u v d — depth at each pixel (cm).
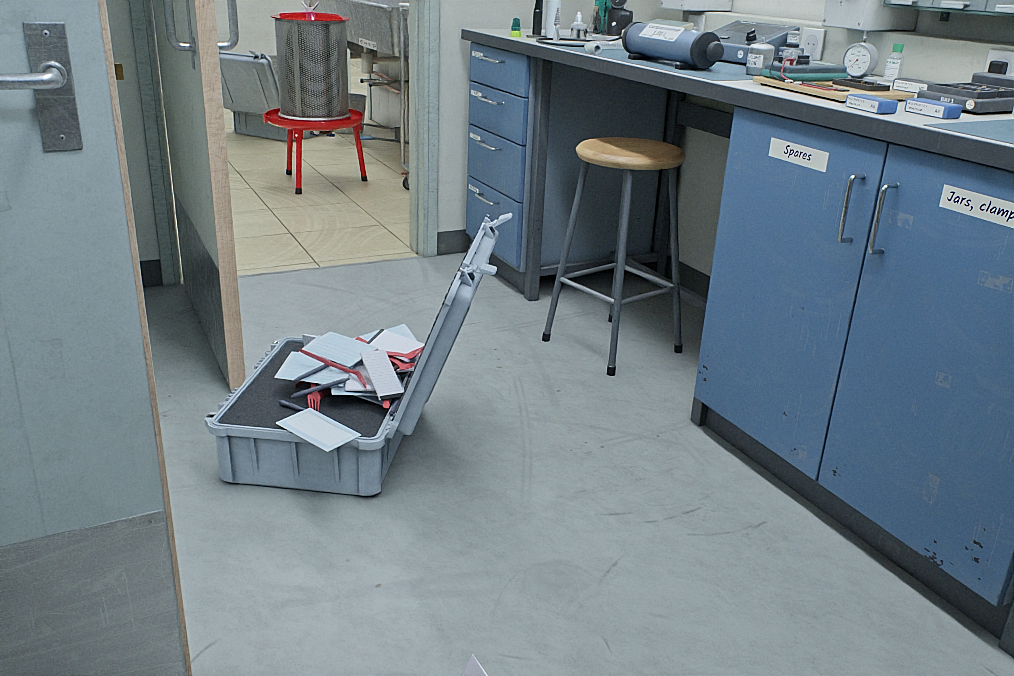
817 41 249.1
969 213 153.5
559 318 307.0
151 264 316.4
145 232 311.7
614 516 198.7
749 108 199.8
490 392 252.7
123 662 140.0
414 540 187.6
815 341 190.6
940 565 169.4
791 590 177.5
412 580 175.6
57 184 110.5
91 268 116.0
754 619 169.2
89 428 123.7
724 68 234.7
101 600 134.2
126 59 288.9
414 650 158.0
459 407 243.6
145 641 140.5
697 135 319.7
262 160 515.1
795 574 182.3
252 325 290.4
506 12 340.2
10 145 106.5
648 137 322.2
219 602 167.6
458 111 346.6
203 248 254.4
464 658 156.7
